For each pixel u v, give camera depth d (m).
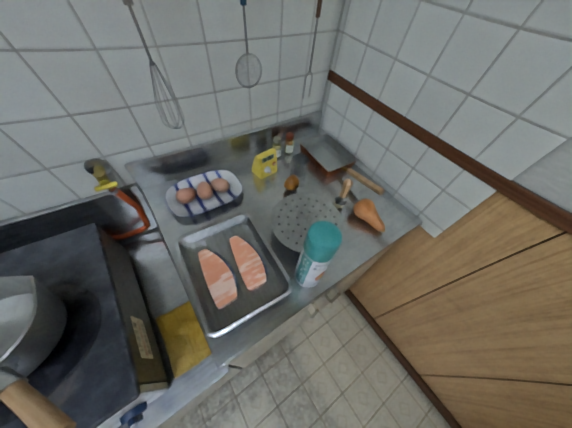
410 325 1.027
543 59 0.409
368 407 1.100
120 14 0.425
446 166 0.601
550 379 0.640
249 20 0.542
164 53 0.496
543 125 0.437
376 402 1.115
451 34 0.488
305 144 0.885
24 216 0.574
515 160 0.487
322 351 1.216
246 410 1.046
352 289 1.335
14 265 0.526
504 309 0.649
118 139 0.563
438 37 0.507
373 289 1.150
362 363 1.203
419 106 0.593
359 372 1.178
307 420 1.048
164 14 0.455
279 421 1.036
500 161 0.507
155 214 0.640
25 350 0.362
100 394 0.411
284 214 0.626
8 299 0.444
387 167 0.754
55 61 0.424
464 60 0.487
